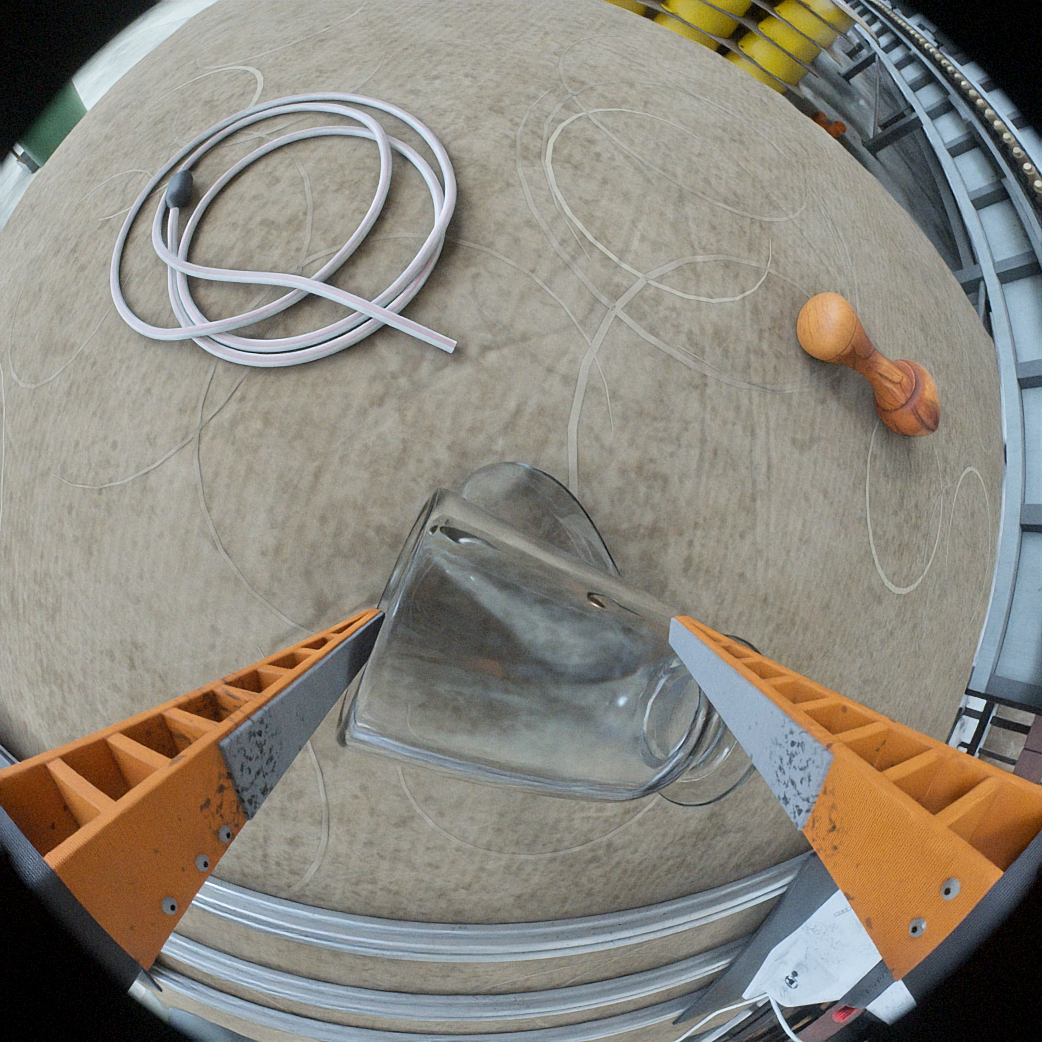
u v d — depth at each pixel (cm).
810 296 20.9
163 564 13.4
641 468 18.0
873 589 22.4
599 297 17.5
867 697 22.9
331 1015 13.4
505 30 16.2
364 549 15.5
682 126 19.0
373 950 13.1
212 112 12.4
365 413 15.4
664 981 17.8
